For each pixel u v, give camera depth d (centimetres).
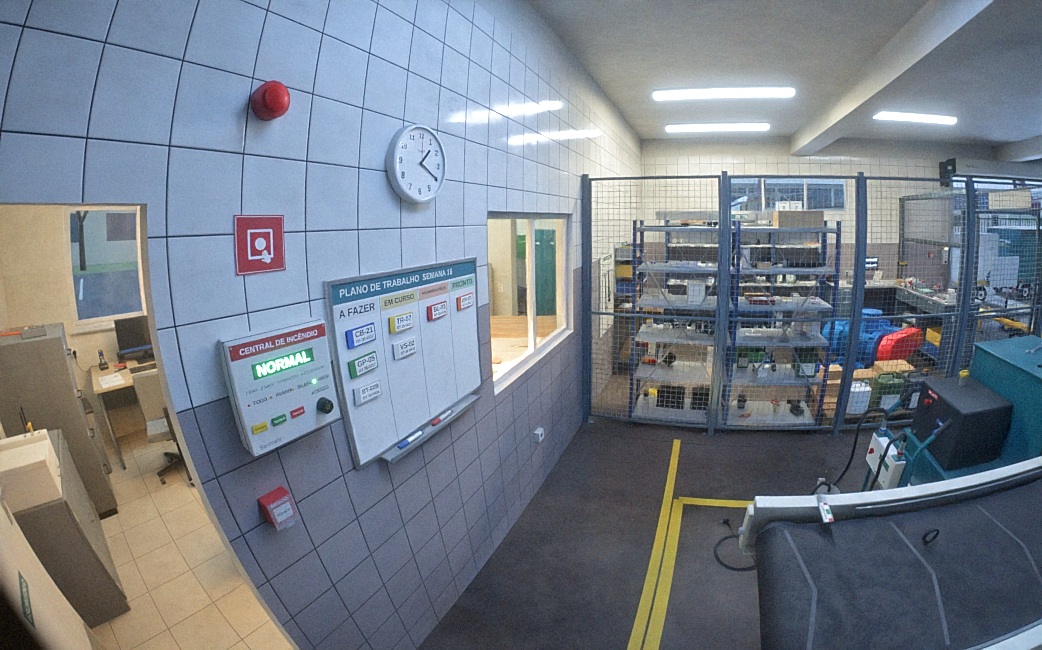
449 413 139.4
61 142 23.8
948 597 37.3
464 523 145.4
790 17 212.9
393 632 83.9
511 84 202.2
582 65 327.7
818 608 53.9
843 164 547.8
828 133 410.6
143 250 47.0
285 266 79.9
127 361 160.9
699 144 627.8
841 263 552.5
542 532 186.6
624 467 259.0
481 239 177.0
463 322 159.3
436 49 138.1
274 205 77.0
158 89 43.6
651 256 658.6
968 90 253.9
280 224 78.7
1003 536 44.0
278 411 66.9
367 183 109.3
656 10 226.1
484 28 171.4
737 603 120.2
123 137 37.4
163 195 47.8
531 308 245.1
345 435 92.9
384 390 110.9
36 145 18.5
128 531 68.8
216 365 57.8
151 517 90.9
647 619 118.6
